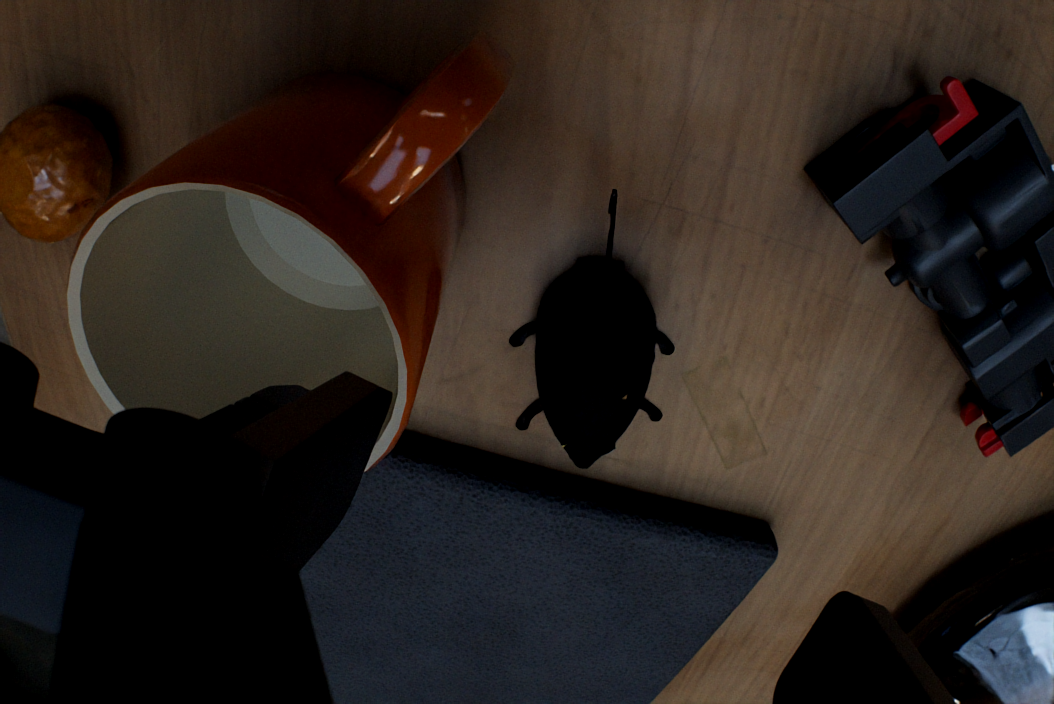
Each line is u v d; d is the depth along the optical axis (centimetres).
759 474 26.7
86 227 12.2
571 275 21.8
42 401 27.3
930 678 7.1
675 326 23.2
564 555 27.0
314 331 21.1
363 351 19.9
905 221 17.9
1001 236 17.5
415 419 26.2
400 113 12.1
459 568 27.8
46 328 25.0
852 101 18.6
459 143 12.4
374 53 18.8
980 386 20.4
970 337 19.6
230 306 19.7
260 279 21.4
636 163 20.2
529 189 20.9
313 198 12.1
